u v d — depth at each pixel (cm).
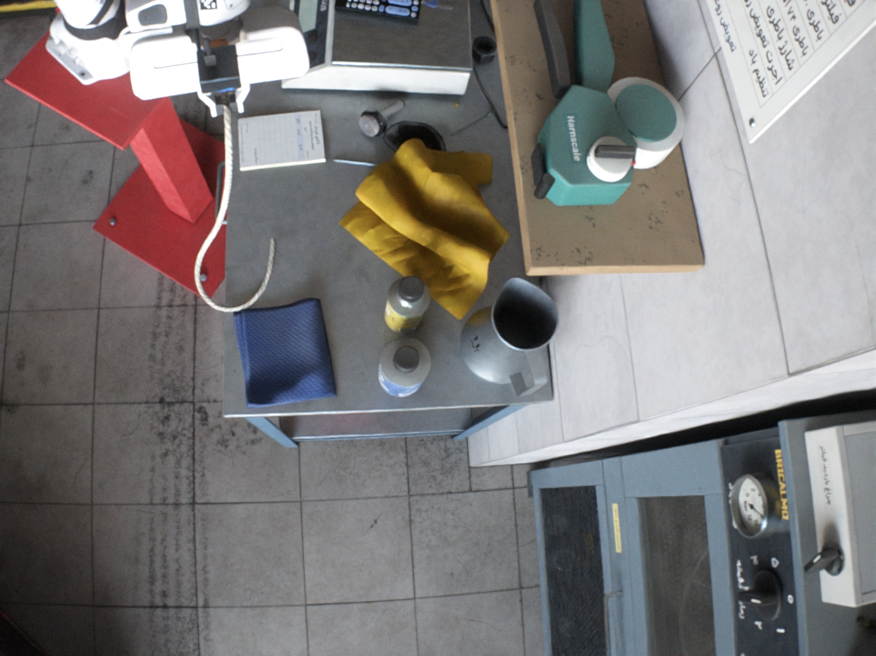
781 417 95.8
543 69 62.1
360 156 113.9
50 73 120.9
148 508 172.8
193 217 192.1
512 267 111.1
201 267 191.7
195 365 185.0
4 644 146.4
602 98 57.0
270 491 177.9
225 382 101.1
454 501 182.2
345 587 172.9
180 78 69.6
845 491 60.3
